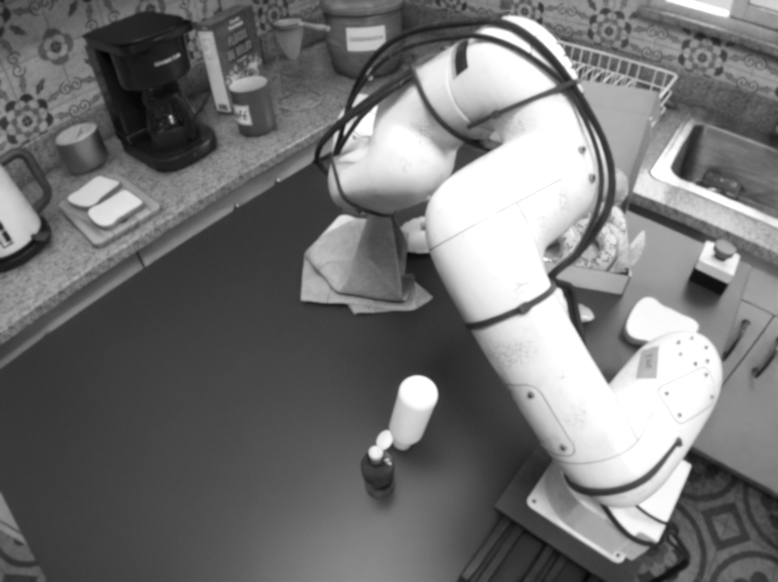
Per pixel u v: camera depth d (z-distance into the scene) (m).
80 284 0.929
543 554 0.516
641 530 0.452
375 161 0.442
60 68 1.152
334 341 0.786
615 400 0.303
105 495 0.606
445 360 0.752
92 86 1.247
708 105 1.322
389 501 0.601
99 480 0.621
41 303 0.873
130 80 1.011
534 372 0.306
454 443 0.654
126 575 0.531
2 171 0.887
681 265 0.877
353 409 0.697
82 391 0.727
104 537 0.564
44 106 1.163
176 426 0.683
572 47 1.388
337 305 0.841
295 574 0.538
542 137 0.337
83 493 0.606
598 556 0.503
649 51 1.367
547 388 0.305
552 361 0.297
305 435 0.670
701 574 1.233
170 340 0.798
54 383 0.738
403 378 0.732
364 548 0.559
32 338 0.922
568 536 0.523
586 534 0.507
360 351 0.770
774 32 1.101
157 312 0.844
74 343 0.798
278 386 0.729
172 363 0.764
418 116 0.410
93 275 0.946
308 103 1.409
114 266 1.021
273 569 0.543
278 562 0.549
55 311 0.945
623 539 0.463
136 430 0.678
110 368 0.759
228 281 0.892
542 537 0.525
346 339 0.788
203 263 0.930
